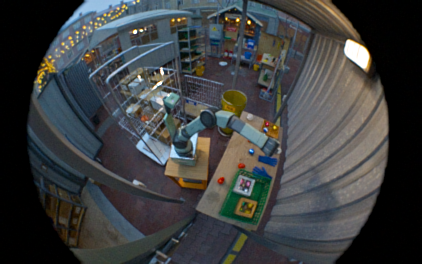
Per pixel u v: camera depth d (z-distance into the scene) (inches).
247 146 48.03
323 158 17.48
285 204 25.30
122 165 74.59
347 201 5.41
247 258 40.05
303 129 33.56
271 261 34.57
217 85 128.55
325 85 21.31
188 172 44.61
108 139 87.01
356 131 7.95
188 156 38.31
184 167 45.70
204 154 49.01
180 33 102.21
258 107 110.25
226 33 146.20
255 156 45.48
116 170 71.73
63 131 36.16
